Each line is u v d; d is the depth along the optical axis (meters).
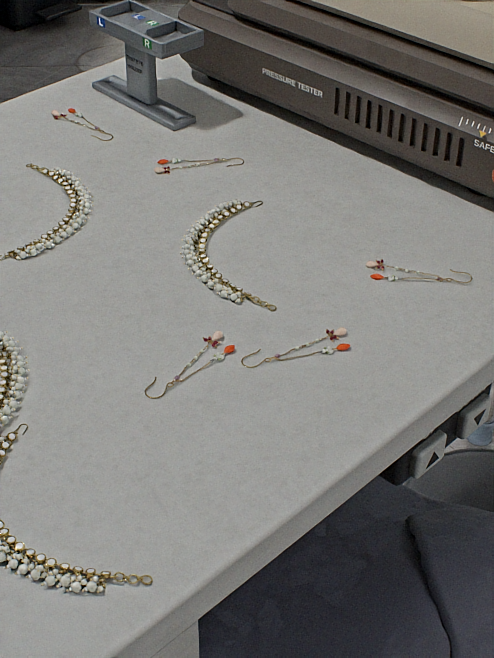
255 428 0.619
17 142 0.896
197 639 0.557
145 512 0.566
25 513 0.564
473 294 0.727
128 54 0.928
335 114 0.876
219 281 0.736
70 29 3.068
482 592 0.765
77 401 0.636
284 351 0.676
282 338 0.686
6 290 0.726
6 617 0.511
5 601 0.518
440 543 0.801
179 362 0.666
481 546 0.800
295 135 0.910
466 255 0.765
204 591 0.532
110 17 0.940
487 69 0.787
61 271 0.744
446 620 0.746
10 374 0.655
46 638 0.501
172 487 0.581
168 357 0.670
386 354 0.674
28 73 2.824
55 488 0.579
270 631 0.763
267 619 0.773
